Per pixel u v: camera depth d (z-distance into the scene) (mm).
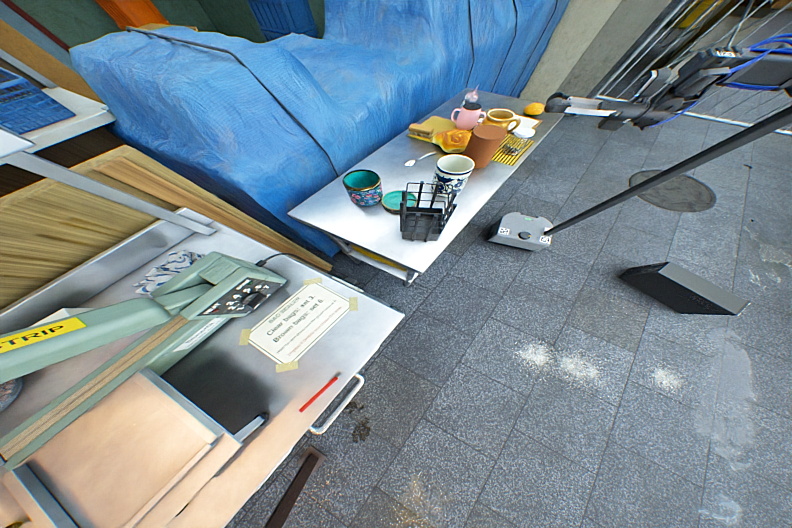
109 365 257
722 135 1819
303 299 348
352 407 935
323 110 581
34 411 281
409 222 541
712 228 1361
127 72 441
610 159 1692
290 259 386
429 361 1018
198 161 519
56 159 764
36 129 550
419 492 804
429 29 724
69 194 301
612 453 849
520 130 600
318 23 2227
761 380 961
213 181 614
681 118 1948
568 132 1871
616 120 502
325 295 351
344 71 629
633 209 1445
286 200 654
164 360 277
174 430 225
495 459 846
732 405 918
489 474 825
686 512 770
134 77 437
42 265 329
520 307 1136
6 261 299
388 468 838
